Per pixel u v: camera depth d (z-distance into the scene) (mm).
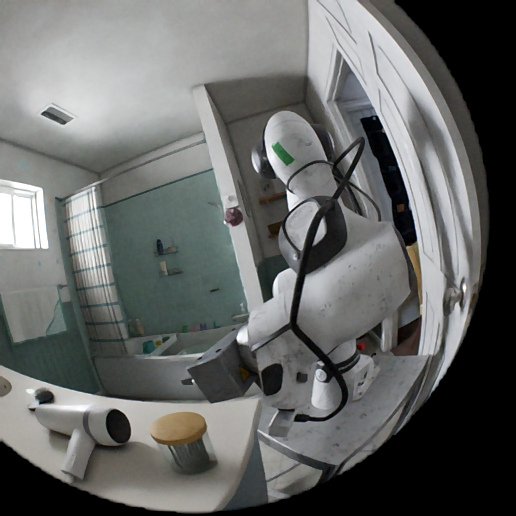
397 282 162
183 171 2723
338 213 243
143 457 253
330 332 193
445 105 192
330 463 204
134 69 1514
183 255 2640
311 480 416
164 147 2818
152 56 1432
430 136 318
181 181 2712
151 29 1187
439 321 392
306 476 486
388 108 617
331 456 231
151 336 2611
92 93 1625
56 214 2225
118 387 1949
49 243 2049
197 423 244
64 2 757
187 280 2605
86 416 289
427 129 320
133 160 2930
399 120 531
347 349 451
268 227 2288
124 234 2876
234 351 248
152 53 1403
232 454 242
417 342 1173
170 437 217
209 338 2413
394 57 291
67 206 2232
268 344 219
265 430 438
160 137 2606
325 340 197
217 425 340
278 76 1893
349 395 413
